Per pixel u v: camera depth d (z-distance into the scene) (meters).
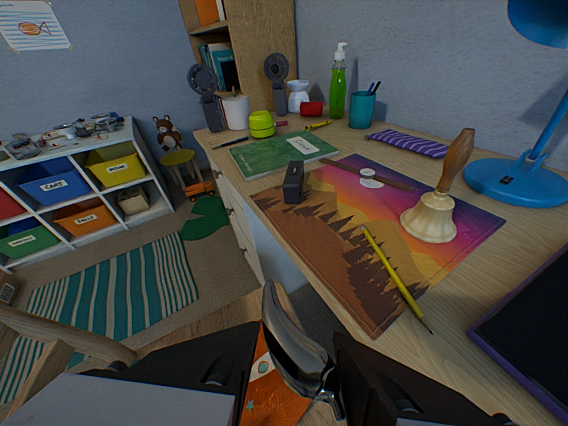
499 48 0.465
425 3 0.542
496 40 0.464
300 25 0.935
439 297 0.263
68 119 1.510
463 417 0.057
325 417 0.396
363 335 0.237
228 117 0.790
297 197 0.407
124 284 1.189
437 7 0.526
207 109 0.745
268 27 0.895
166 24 1.530
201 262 1.274
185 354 0.070
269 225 0.390
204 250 1.346
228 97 0.793
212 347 0.078
